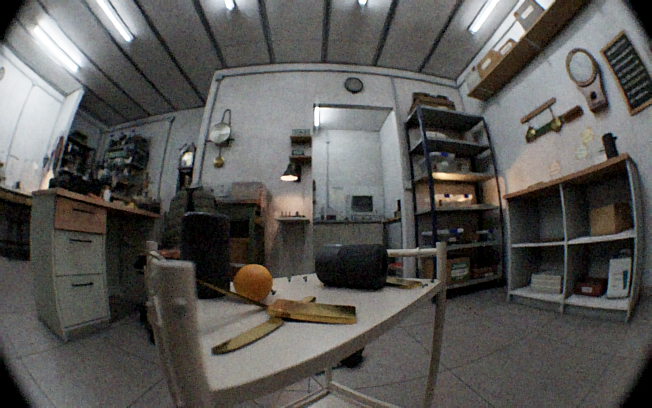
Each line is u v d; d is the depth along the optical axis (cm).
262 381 12.7
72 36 83.9
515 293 121.2
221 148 224.3
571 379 23.5
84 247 68.0
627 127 37.5
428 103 207.9
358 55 237.0
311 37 208.1
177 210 141.8
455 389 53.3
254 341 19.0
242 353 16.1
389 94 247.1
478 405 39.8
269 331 21.4
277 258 207.7
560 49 81.3
